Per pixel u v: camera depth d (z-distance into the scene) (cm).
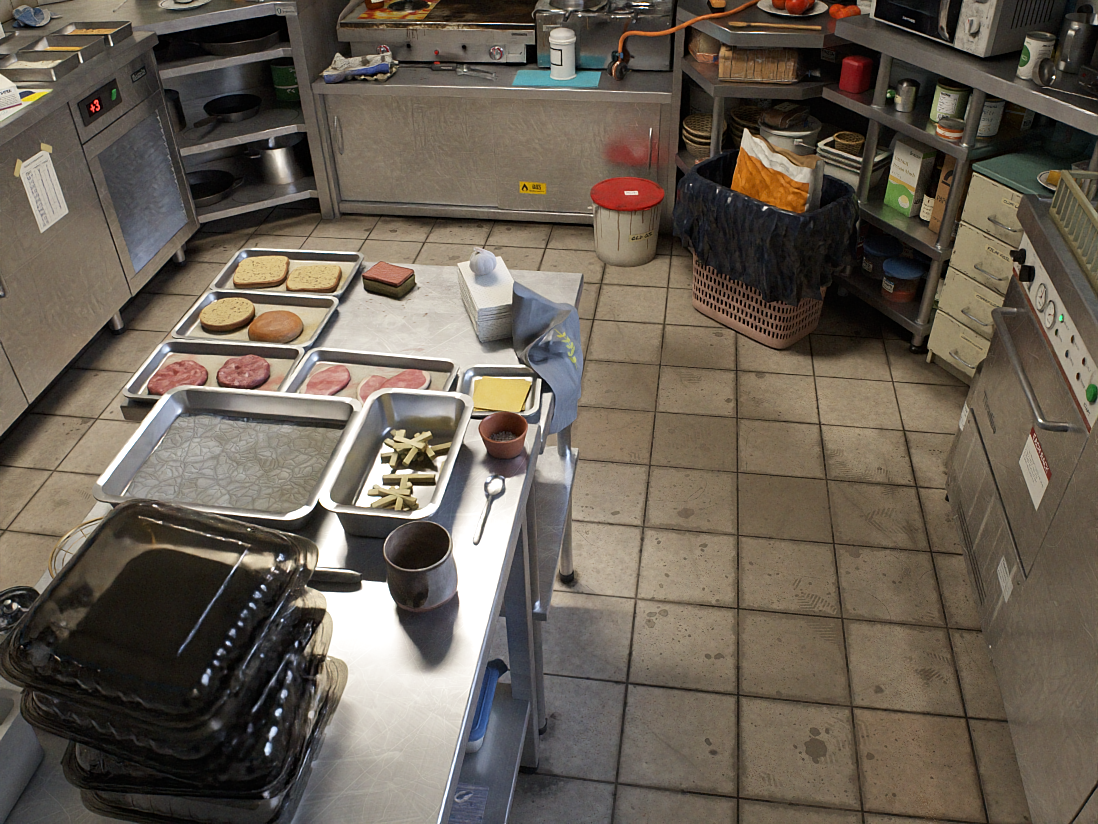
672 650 216.0
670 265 357.5
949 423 278.8
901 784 187.6
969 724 198.0
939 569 233.2
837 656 213.3
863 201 307.6
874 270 328.0
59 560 120.0
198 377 156.1
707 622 222.2
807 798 186.0
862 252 332.5
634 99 345.0
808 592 228.6
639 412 286.4
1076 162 253.7
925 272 314.0
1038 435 185.2
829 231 281.0
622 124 354.6
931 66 261.9
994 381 214.1
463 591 114.7
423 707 101.7
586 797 187.6
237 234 386.9
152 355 160.4
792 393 292.2
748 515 250.2
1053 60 255.0
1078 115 226.6
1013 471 197.6
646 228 347.5
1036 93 235.1
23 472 270.4
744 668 211.5
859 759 192.5
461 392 150.6
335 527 123.9
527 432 138.7
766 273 287.4
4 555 243.9
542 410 149.3
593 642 218.3
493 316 162.6
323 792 93.9
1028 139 271.0
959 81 255.1
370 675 105.2
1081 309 164.2
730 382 297.5
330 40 375.1
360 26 369.3
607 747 196.5
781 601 226.6
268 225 392.6
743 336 318.0
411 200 390.7
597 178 370.0
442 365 157.4
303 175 398.7
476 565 118.1
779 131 320.9
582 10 353.3
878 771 190.1
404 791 93.8
